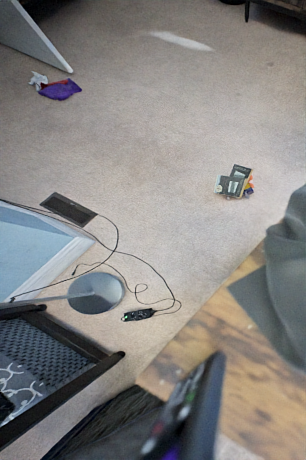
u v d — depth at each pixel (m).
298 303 0.099
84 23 0.999
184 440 0.056
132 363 0.648
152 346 0.659
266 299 0.121
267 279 0.126
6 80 0.916
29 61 0.942
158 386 0.120
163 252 0.731
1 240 0.481
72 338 0.605
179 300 0.693
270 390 0.119
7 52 0.955
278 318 0.119
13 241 0.506
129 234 0.747
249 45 0.964
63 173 0.806
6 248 0.505
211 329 0.127
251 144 0.836
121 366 0.646
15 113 0.874
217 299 0.131
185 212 0.767
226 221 0.759
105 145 0.836
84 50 0.958
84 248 0.719
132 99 0.891
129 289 0.700
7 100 0.890
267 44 0.965
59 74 0.924
